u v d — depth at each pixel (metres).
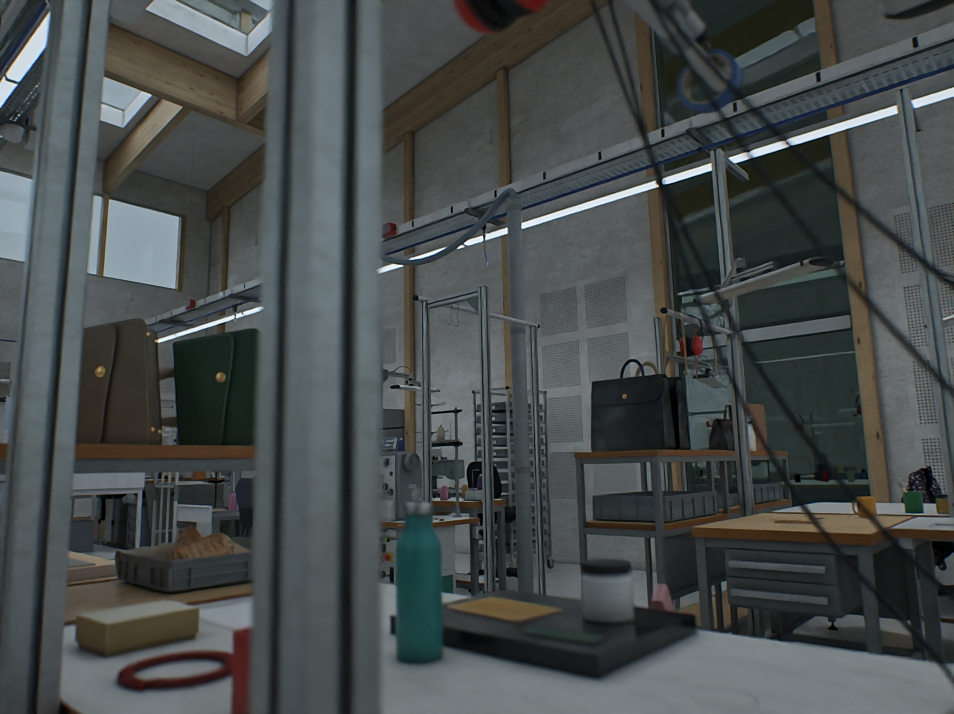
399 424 8.885
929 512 3.239
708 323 0.766
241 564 1.646
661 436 3.128
